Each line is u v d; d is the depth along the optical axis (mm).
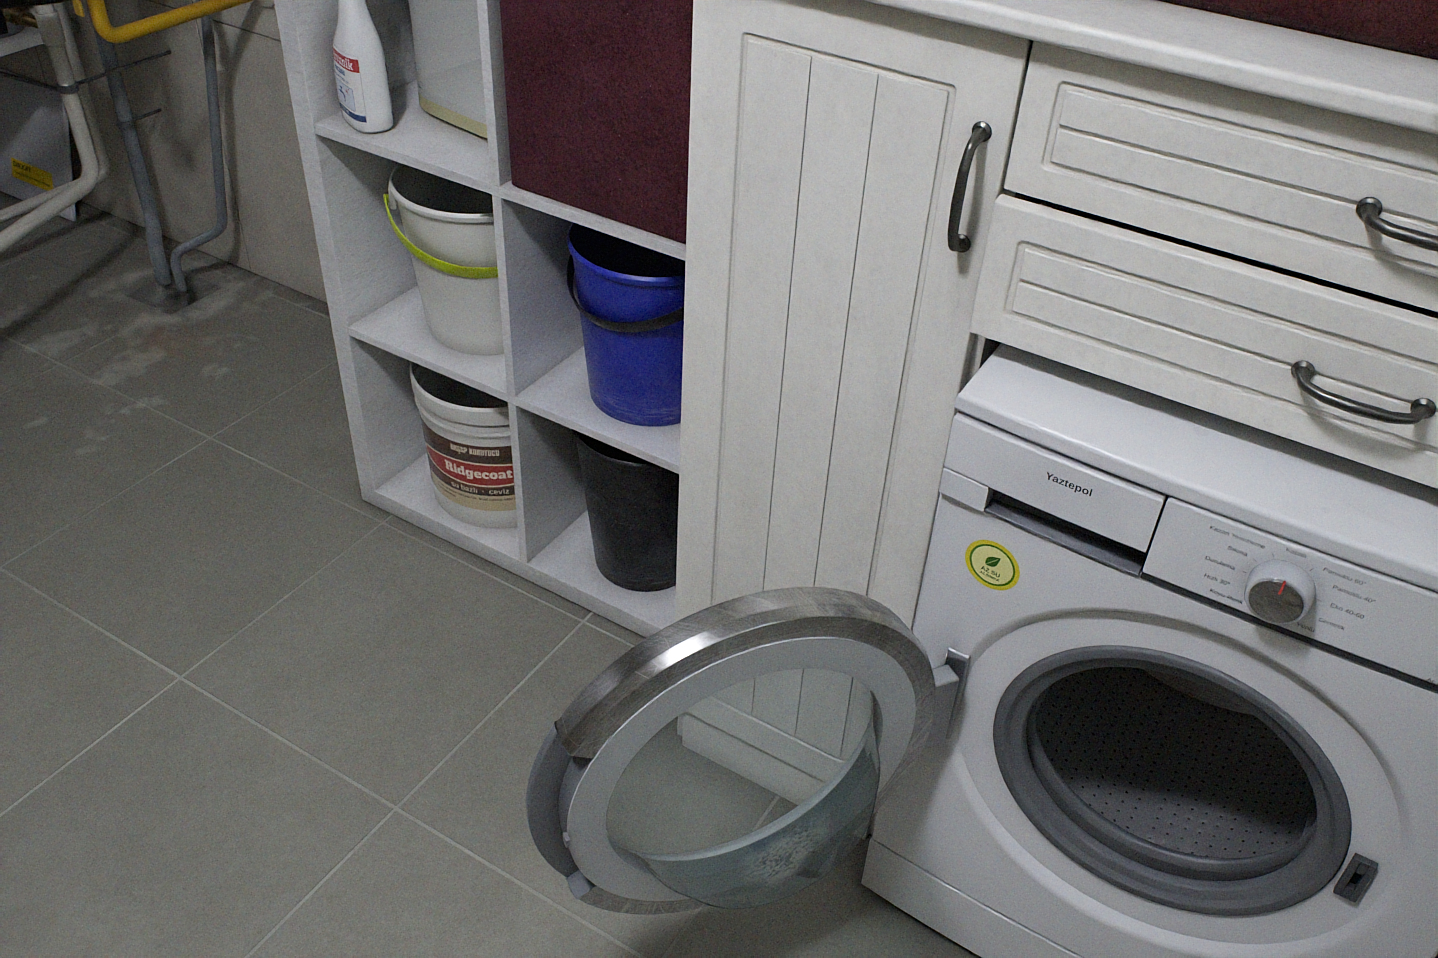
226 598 2096
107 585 2107
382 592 2124
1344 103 931
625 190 1593
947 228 1187
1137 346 1126
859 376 1337
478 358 1996
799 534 1513
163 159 2883
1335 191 988
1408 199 963
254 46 2515
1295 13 1010
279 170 2681
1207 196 1043
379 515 2280
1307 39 1003
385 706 1930
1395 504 1076
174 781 1803
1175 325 1096
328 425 2485
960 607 1325
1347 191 983
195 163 2827
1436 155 937
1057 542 1200
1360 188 977
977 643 1338
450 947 1621
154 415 2483
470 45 1729
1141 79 1021
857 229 1241
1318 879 1264
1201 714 1707
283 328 2753
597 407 1906
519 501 2053
